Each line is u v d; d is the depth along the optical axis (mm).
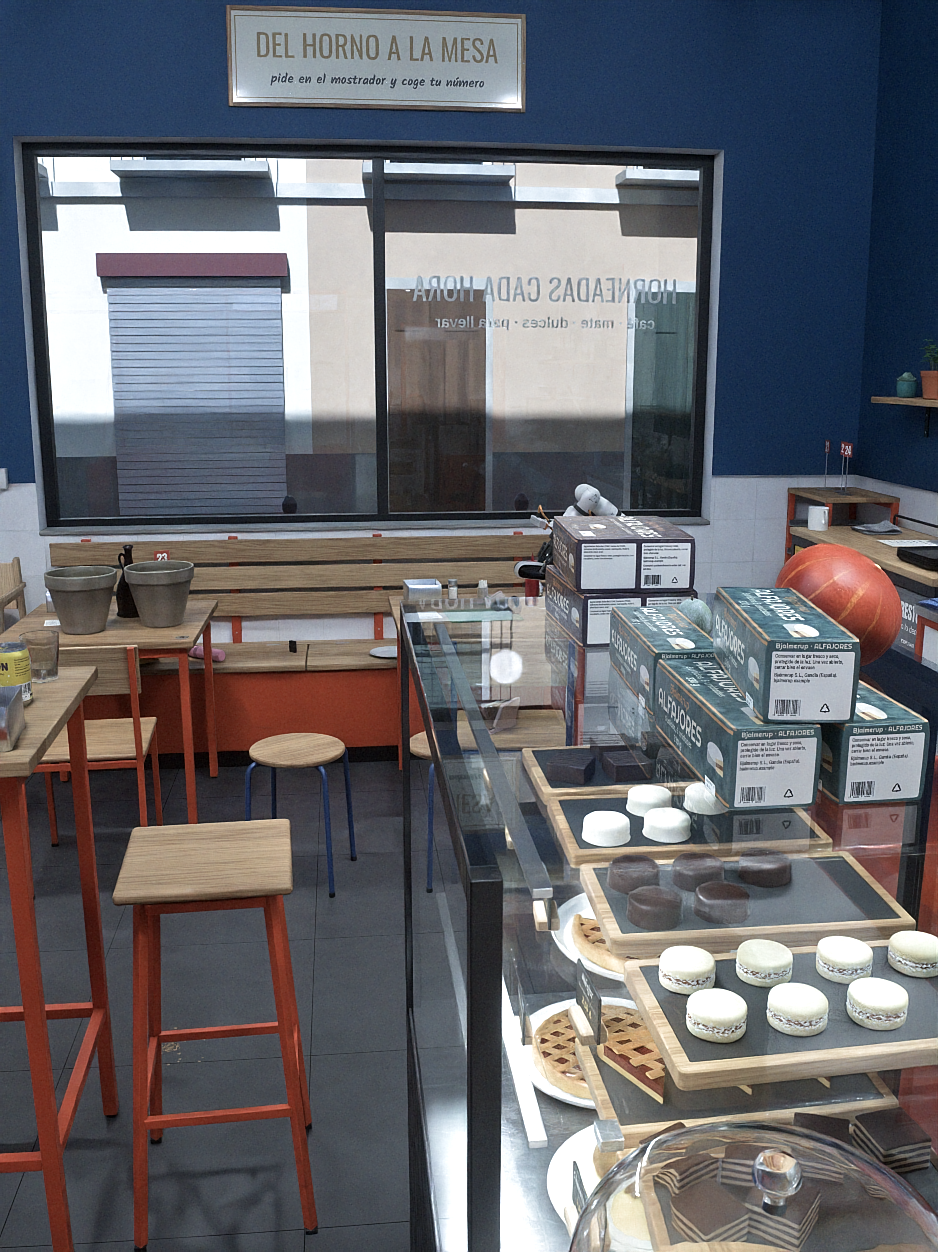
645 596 1496
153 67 4570
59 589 3910
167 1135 2491
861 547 4289
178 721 4735
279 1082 2689
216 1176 2363
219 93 4623
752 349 5122
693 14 4777
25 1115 2548
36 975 1913
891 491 4958
